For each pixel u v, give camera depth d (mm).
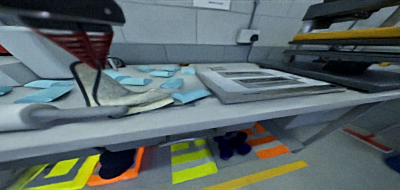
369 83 318
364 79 354
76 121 188
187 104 240
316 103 267
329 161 921
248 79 376
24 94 280
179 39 666
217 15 625
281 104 259
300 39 472
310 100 281
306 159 933
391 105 1011
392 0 341
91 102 201
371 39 306
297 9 700
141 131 175
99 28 148
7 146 141
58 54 350
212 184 752
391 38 285
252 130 998
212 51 765
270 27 741
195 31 655
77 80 187
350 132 1217
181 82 356
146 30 598
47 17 112
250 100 257
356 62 423
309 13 531
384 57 294
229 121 217
